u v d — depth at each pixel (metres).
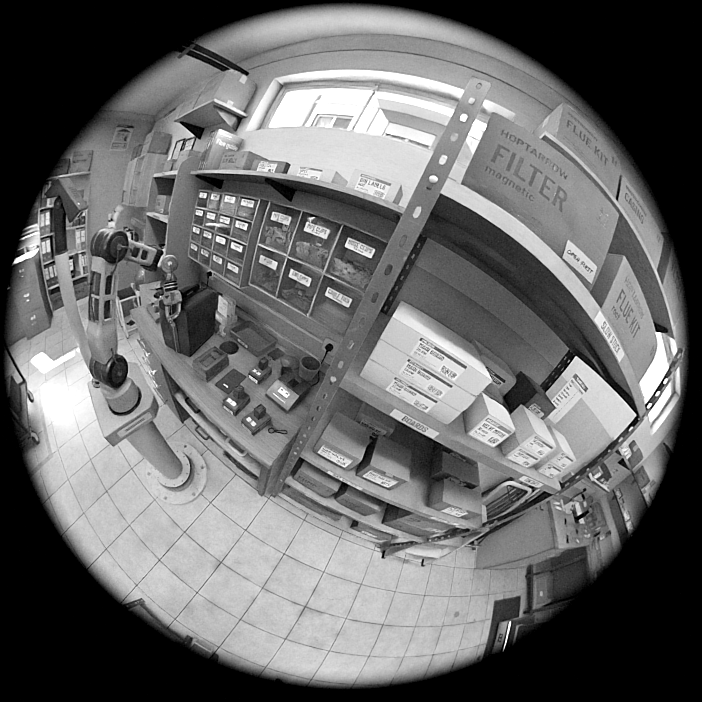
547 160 0.115
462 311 0.723
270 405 0.779
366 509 0.723
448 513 0.537
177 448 0.967
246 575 0.546
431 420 0.385
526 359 0.670
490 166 0.176
